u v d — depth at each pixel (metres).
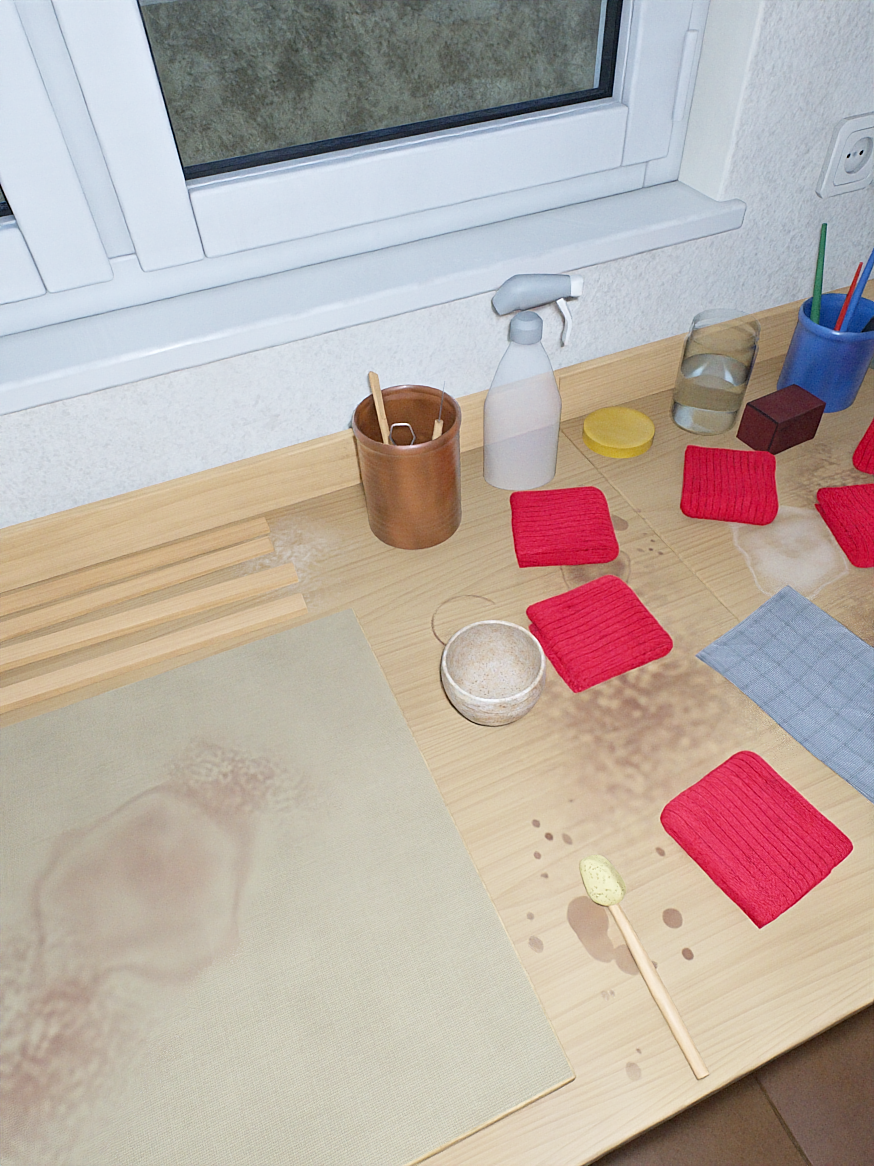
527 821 0.612
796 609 0.740
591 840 0.599
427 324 0.828
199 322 0.740
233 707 0.684
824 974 0.526
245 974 0.532
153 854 0.595
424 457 0.734
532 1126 0.476
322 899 0.565
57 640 0.752
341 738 0.657
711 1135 1.164
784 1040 0.501
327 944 0.543
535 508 0.813
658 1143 1.160
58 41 0.607
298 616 0.771
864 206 0.962
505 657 0.691
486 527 0.846
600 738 0.659
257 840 0.598
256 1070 0.493
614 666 0.675
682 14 0.764
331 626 0.743
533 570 0.798
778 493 0.860
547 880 0.579
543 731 0.667
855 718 0.658
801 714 0.662
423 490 0.764
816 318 0.921
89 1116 0.480
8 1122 0.480
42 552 0.799
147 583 0.804
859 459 0.859
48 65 0.615
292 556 0.830
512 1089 0.479
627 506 0.858
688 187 0.904
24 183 0.644
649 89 0.803
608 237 0.826
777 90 0.804
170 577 0.809
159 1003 0.522
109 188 0.690
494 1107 0.473
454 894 0.562
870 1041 1.237
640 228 0.836
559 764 0.645
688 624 0.739
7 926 0.563
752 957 0.536
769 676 0.691
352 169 0.740
